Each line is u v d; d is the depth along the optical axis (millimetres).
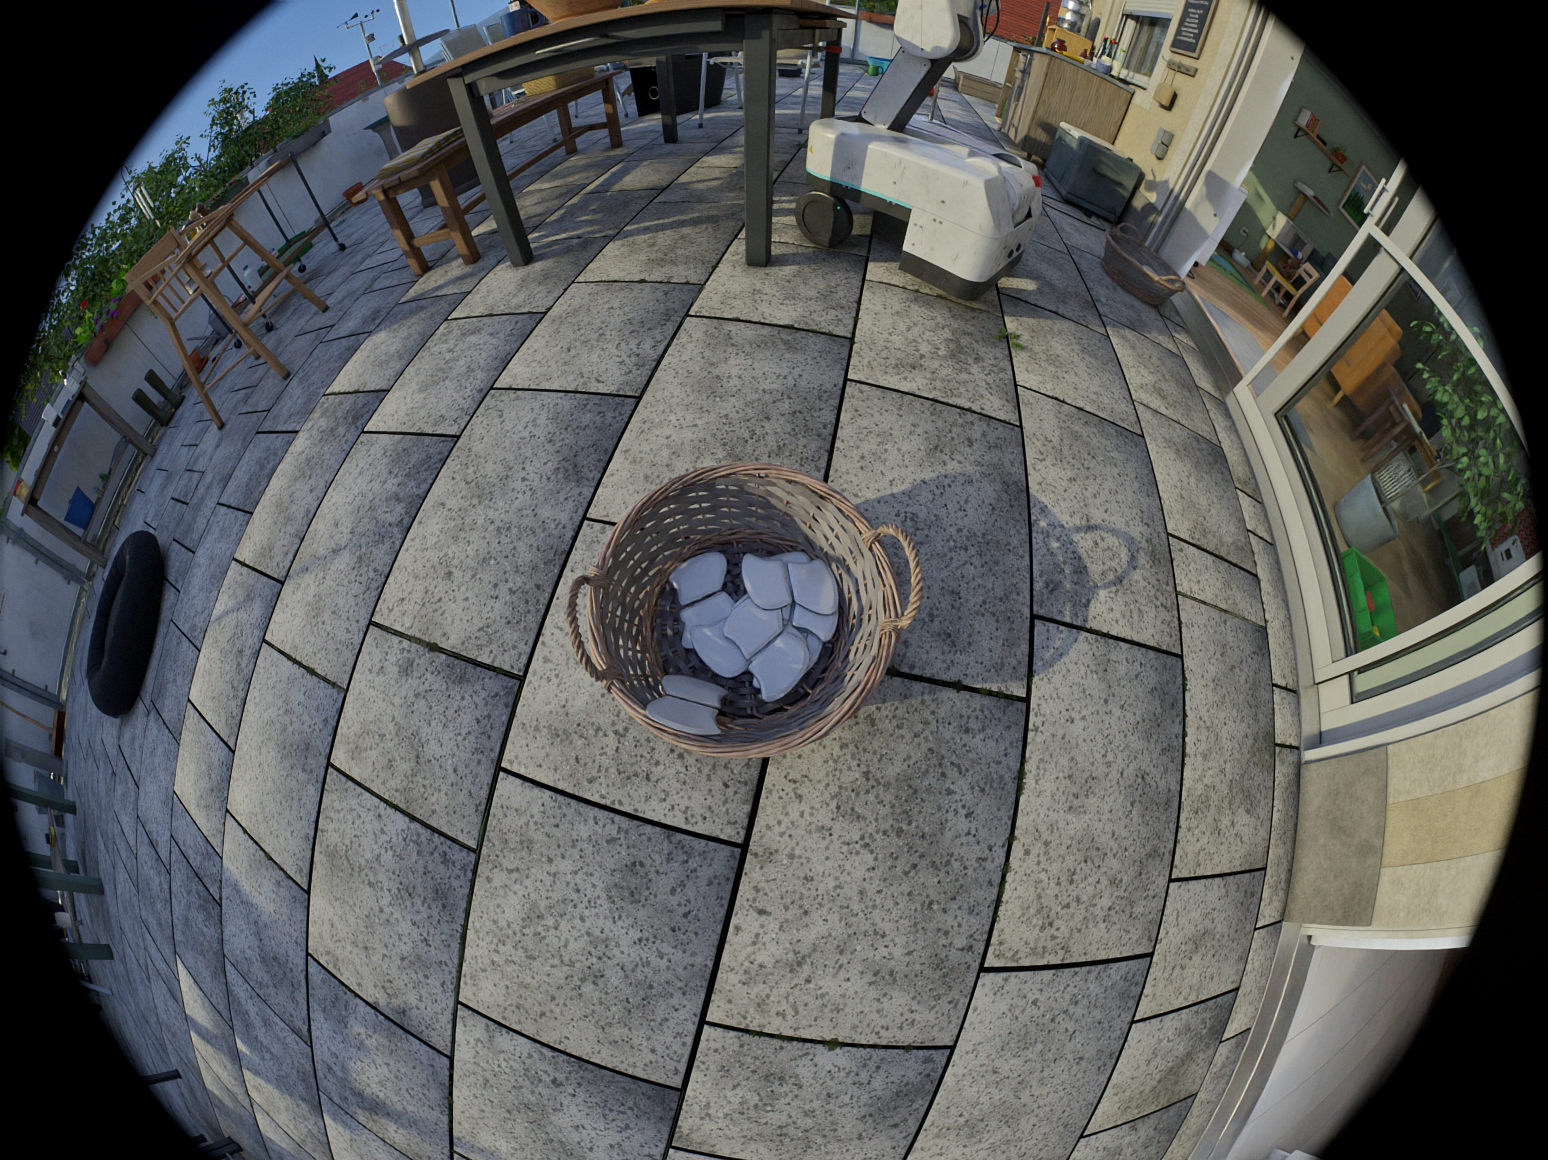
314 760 607
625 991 522
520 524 776
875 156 755
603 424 854
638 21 402
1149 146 1027
